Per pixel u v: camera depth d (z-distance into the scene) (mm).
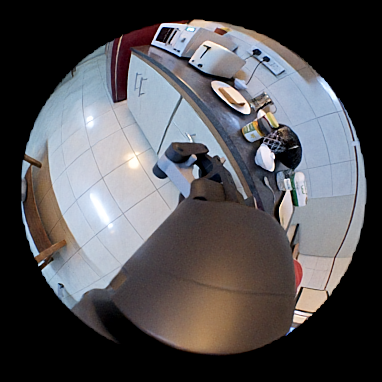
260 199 332
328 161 268
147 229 944
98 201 761
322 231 425
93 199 737
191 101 316
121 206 861
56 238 402
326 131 192
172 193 1080
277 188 407
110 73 341
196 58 223
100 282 588
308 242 597
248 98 429
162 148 772
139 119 791
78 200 651
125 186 893
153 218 980
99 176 779
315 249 508
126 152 909
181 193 68
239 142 310
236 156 316
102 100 725
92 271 582
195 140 452
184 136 497
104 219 771
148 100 500
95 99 665
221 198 66
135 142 950
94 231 704
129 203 897
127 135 913
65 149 546
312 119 241
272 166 302
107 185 814
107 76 435
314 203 475
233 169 393
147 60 231
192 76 269
